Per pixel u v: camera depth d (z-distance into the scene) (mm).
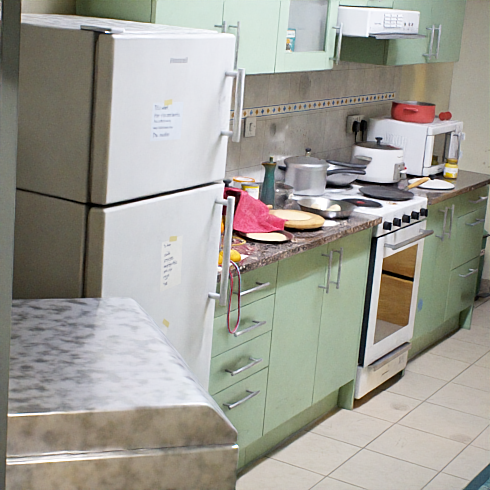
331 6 4453
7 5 1584
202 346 3404
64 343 2441
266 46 4057
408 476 4169
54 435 2081
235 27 3790
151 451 2146
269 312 3910
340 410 4762
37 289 2992
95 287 2886
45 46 2843
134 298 3028
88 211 2879
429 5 5364
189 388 2239
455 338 5901
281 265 3922
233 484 2216
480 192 5781
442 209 5309
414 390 5077
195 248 3258
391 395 4990
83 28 2772
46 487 2087
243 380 3834
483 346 5805
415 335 5313
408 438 4525
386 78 5884
